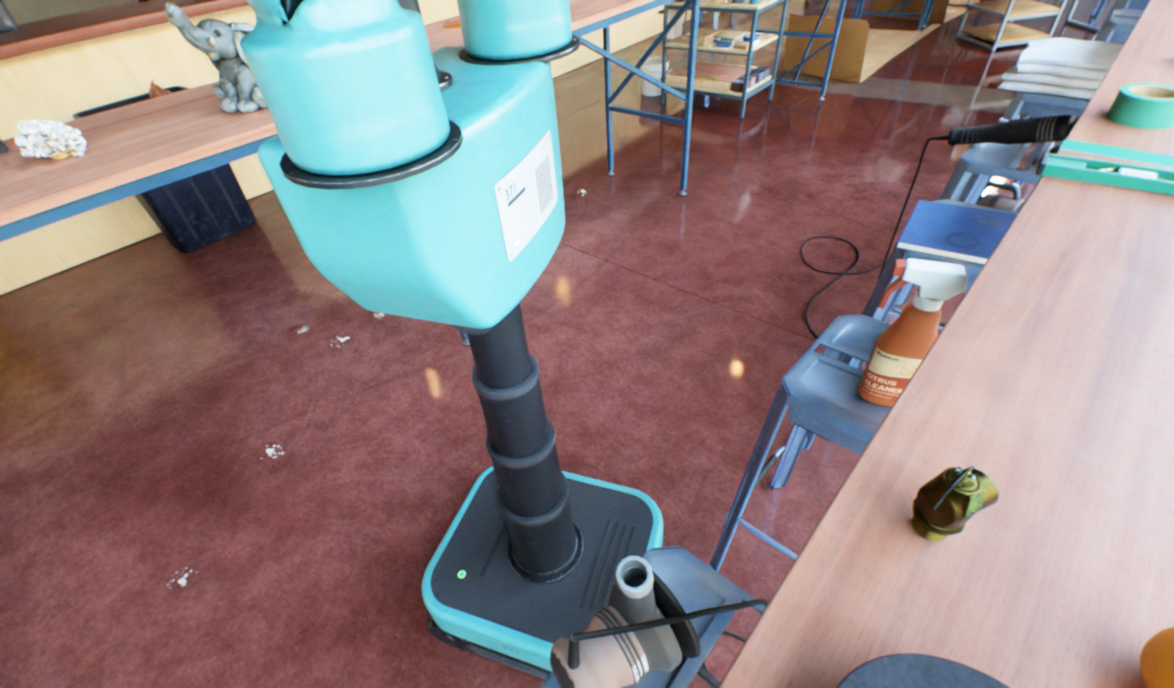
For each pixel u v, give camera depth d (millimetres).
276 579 1658
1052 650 396
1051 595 423
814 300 2421
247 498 1892
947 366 607
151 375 2441
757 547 1592
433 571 1367
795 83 4272
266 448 2056
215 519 1840
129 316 2812
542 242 764
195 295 2911
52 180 1289
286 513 1830
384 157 466
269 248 3236
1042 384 576
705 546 1607
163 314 2800
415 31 448
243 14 3364
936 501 430
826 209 3001
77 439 2183
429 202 548
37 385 2458
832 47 3978
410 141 471
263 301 2814
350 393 2239
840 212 2962
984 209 1420
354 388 2260
